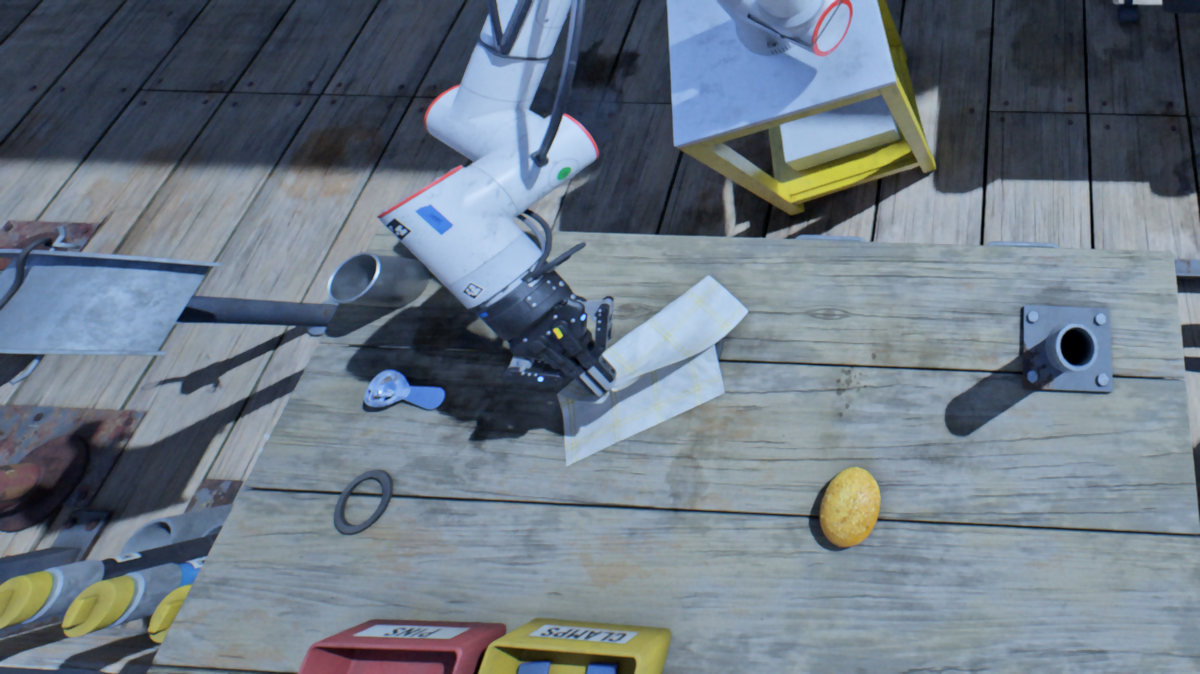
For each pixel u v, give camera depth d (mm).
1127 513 753
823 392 825
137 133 1975
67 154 1945
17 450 1551
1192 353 1592
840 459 788
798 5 1012
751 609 719
